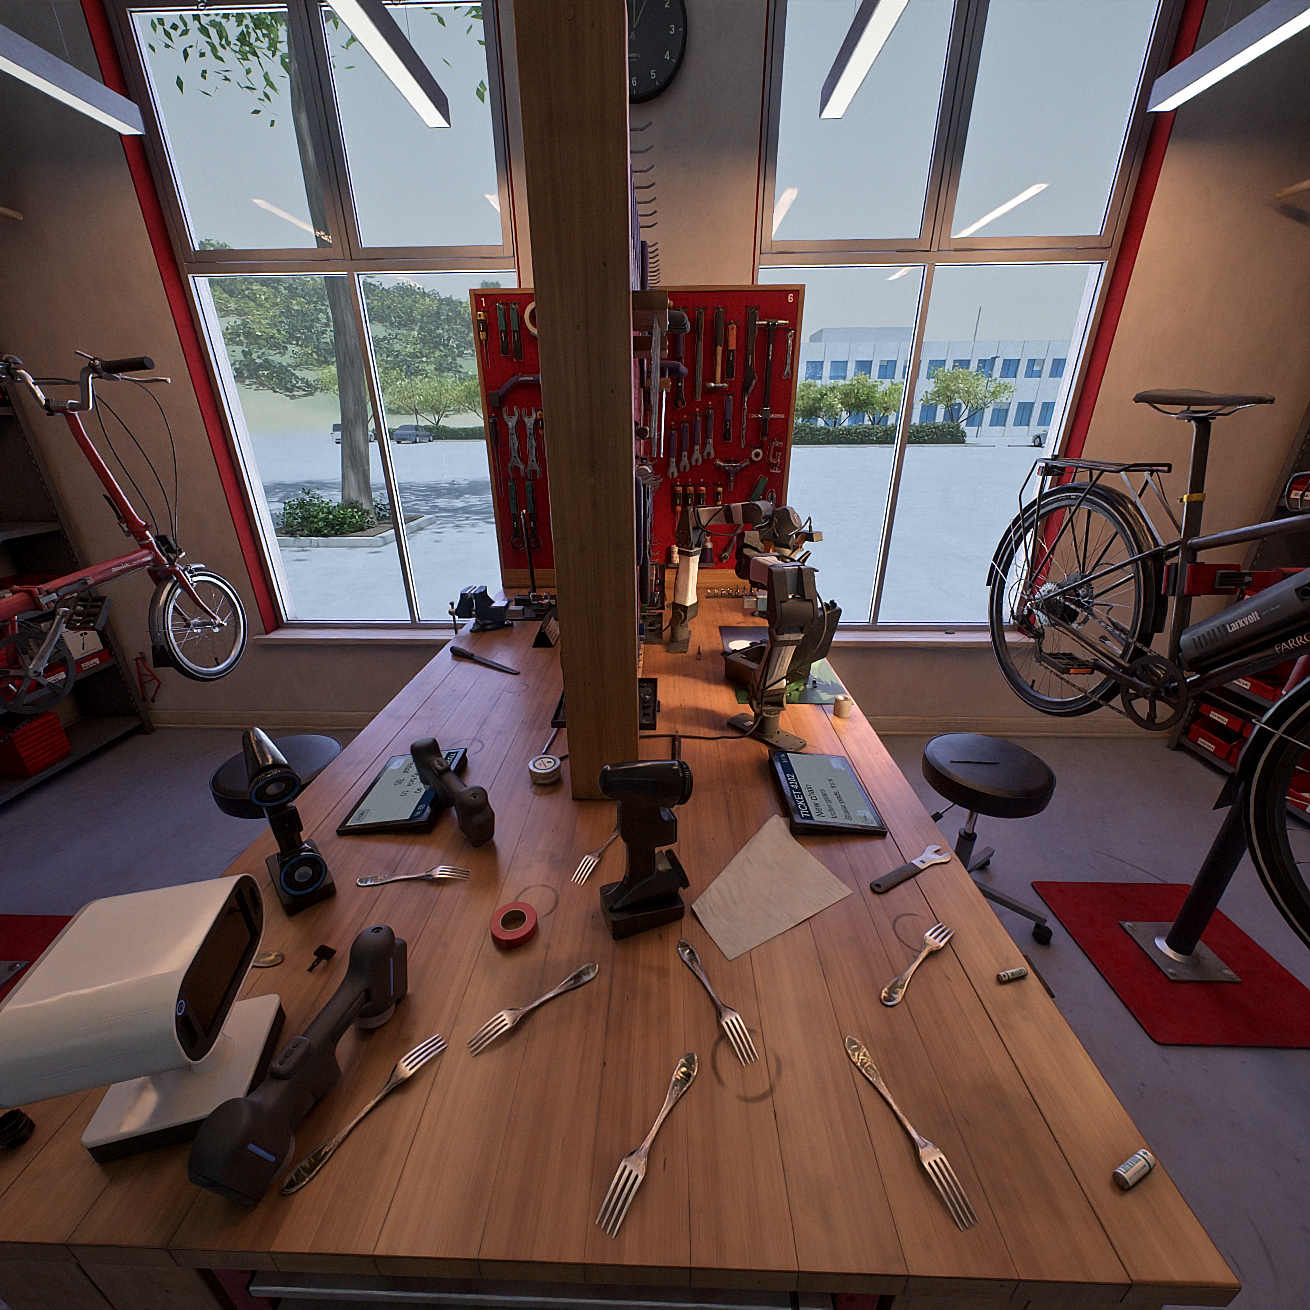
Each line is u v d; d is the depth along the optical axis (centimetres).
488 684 165.2
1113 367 233.1
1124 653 147.0
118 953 55.4
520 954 81.6
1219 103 199.9
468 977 78.3
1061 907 193.8
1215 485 249.9
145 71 214.1
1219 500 252.4
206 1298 61.4
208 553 275.9
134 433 254.8
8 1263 59.5
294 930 85.7
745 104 203.8
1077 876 208.4
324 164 222.6
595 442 87.7
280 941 83.9
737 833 105.1
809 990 76.2
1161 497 141.1
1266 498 251.5
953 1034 70.6
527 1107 63.4
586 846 102.2
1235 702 272.2
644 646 192.1
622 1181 56.3
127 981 52.7
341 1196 56.2
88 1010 50.6
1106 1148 59.5
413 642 285.9
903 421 252.6
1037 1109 62.9
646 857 82.6
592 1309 57.1
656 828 80.8
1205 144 204.4
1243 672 116.9
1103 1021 158.4
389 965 70.8
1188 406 134.8
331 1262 53.0
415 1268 53.0
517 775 122.8
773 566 117.9
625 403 85.3
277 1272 58.7
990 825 234.7
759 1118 62.3
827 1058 68.1
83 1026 50.0
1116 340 229.3
